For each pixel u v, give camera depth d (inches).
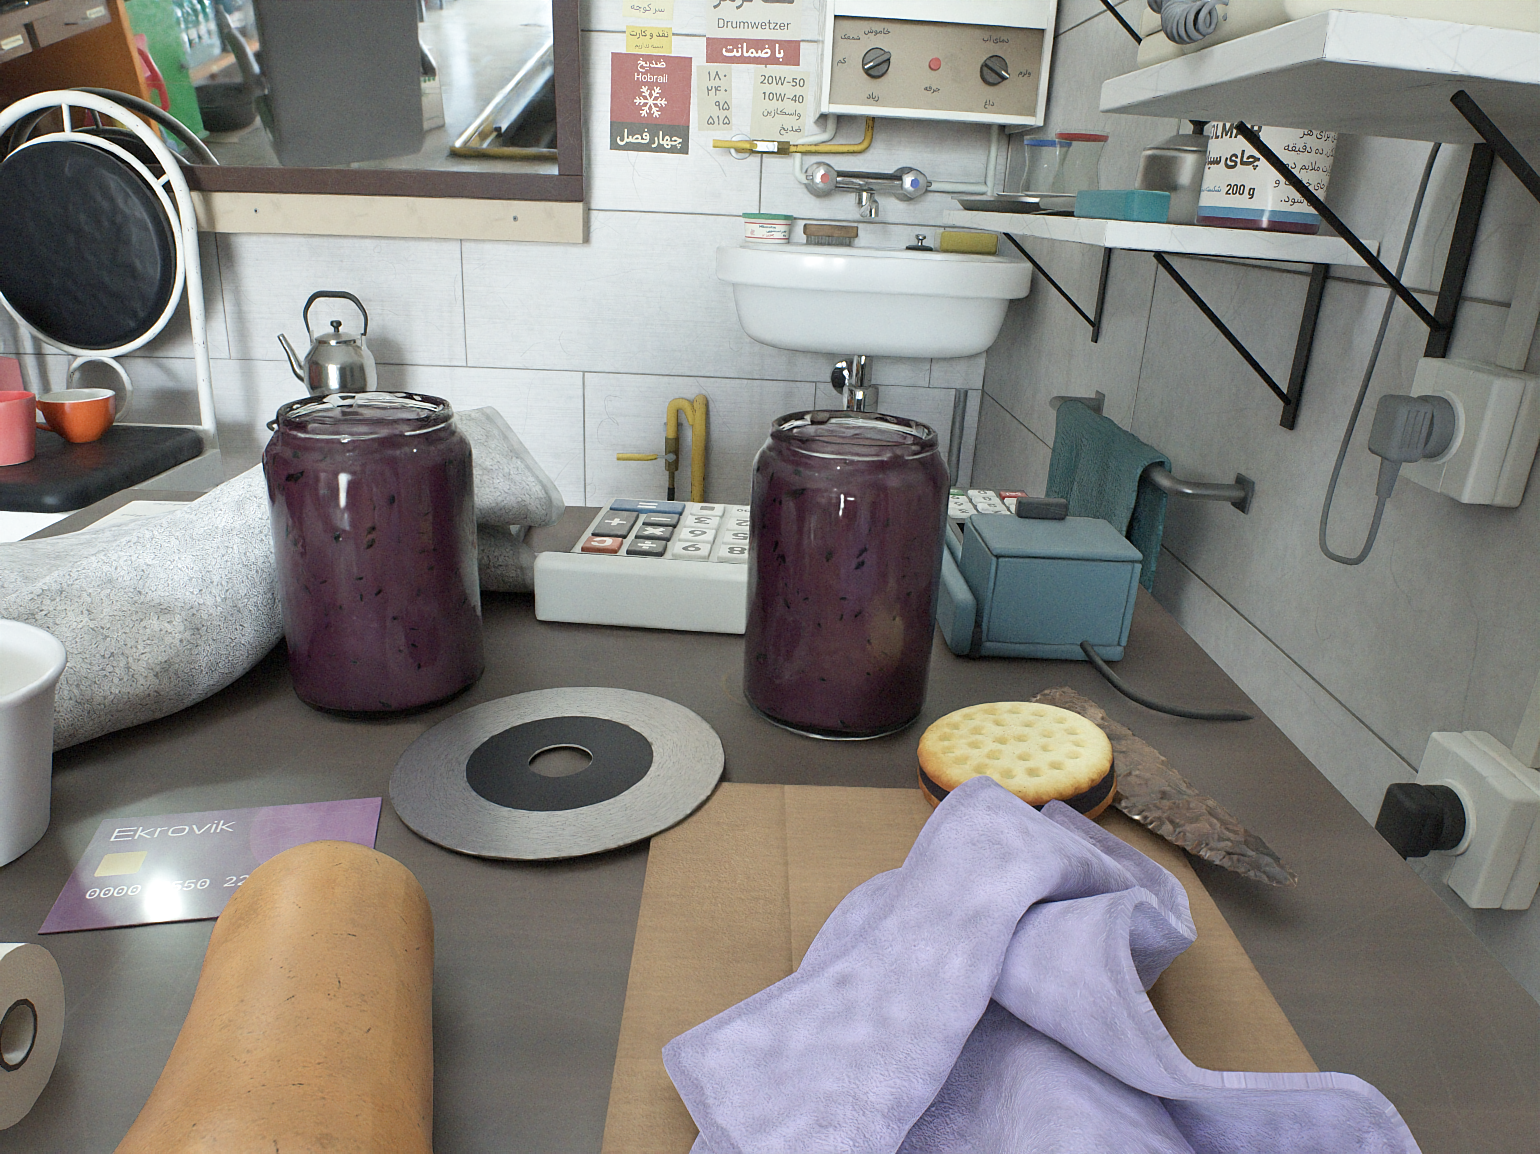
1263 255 26.83
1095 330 49.39
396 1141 6.21
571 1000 9.79
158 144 62.04
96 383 72.88
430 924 9.16
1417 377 22.99
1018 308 64.67
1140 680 17.22
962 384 73.67
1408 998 10.20
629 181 68.41
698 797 12.85
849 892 11.32
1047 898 9.34
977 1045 8.82
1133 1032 7.19
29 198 61.66
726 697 15.95
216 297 70.80
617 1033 9.42
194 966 9.86
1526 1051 9.51
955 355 59.48
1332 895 11.82
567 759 13.98
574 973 10.14
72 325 65.10
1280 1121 7.70
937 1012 8.16
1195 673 17.58
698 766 13.57
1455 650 23.39
